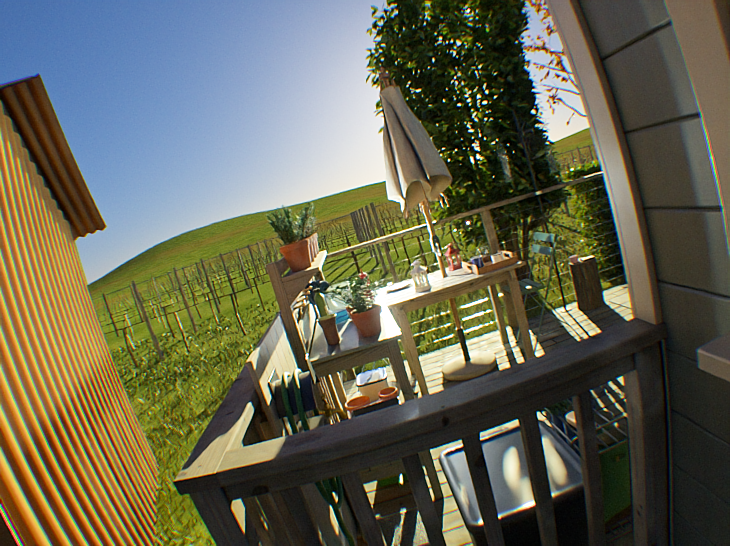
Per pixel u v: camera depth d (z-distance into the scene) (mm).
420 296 3126
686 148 611
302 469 820
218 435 969
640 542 912
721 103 485
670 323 787
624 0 613
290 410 1269
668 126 636
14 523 1047
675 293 749
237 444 948
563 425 1778
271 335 1560
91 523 1580
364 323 2046
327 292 2713
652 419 836
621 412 2216
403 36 4572
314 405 1281
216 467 811
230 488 818
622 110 749
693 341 720
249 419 1090
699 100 524
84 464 1814
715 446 691
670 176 675
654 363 822
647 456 846
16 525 1051
